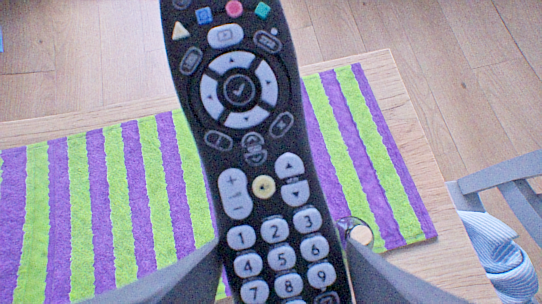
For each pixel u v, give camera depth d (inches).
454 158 44.73
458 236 13.19
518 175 20.20
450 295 3.10
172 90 50.47
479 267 12.77
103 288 12.89
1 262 13.48
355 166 14.22
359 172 14.12
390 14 53.89
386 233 13.17
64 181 14.51
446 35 51.92
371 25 53.28
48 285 13.06
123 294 2.95
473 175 23.71
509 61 49.68
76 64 52.86
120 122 15.66
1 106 50.40
